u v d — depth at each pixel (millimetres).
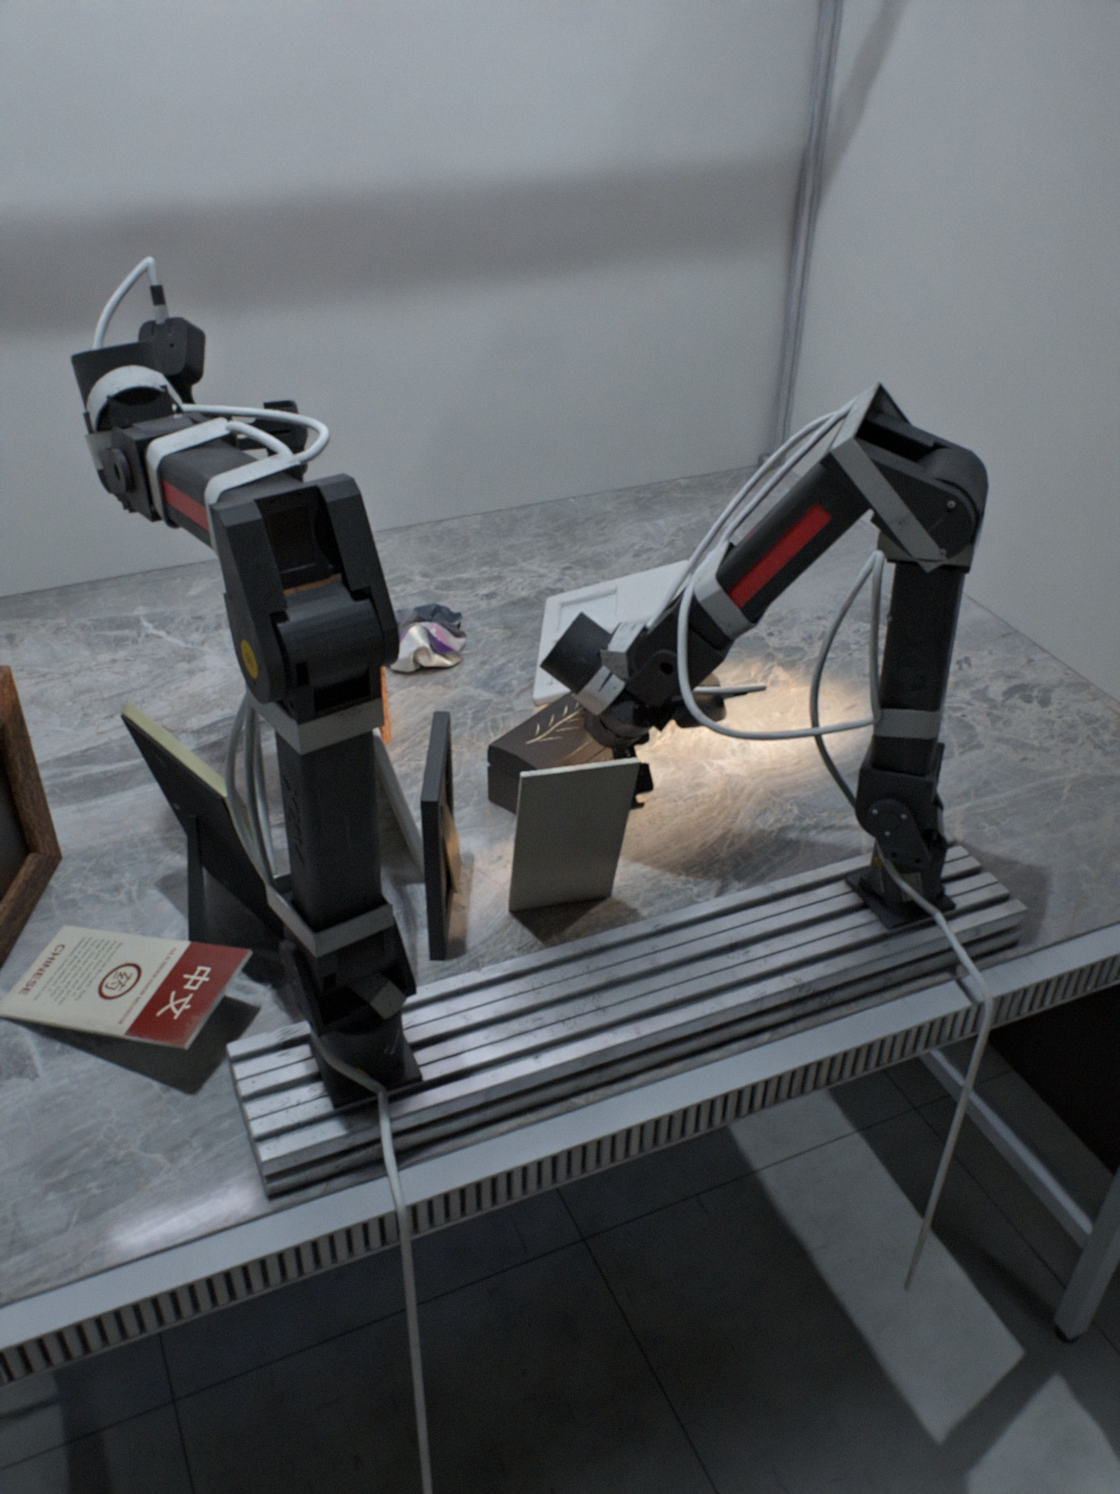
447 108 1554
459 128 1572
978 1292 1859
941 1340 1800
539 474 1879
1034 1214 1965
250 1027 1077
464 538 1810
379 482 1784
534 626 1615
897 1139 2074
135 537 1688
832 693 1499
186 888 1215
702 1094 1029
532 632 1604
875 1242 1923
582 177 1665
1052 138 1395
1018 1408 1724
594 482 1924
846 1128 2090
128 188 1463
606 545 1798
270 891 917
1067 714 1469
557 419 1842
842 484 944
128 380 945
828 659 1560
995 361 1550
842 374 1834
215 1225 925
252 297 1582
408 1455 1665
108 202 1463
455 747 1404
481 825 1296
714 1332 1806
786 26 1665
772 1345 1791
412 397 1736
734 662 1552
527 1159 977
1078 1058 1913
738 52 1658
